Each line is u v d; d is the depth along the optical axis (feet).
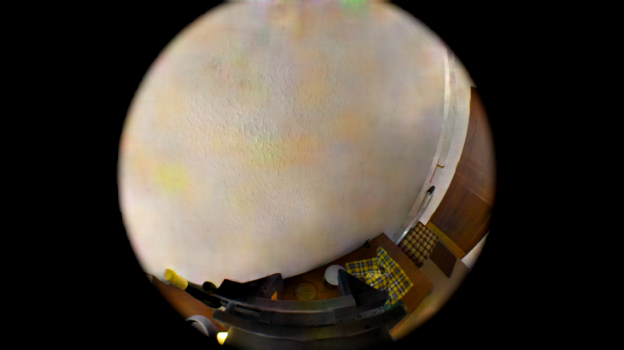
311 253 1.204
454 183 2.590
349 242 1.480
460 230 2.083
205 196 0.517
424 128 1.099
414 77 0.679
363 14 0.300
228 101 0.392
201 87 0.308
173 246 0.513
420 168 1.548
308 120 0.567
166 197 0.401
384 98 0.668
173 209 0.444
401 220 2.508
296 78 0.451
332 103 0.568
